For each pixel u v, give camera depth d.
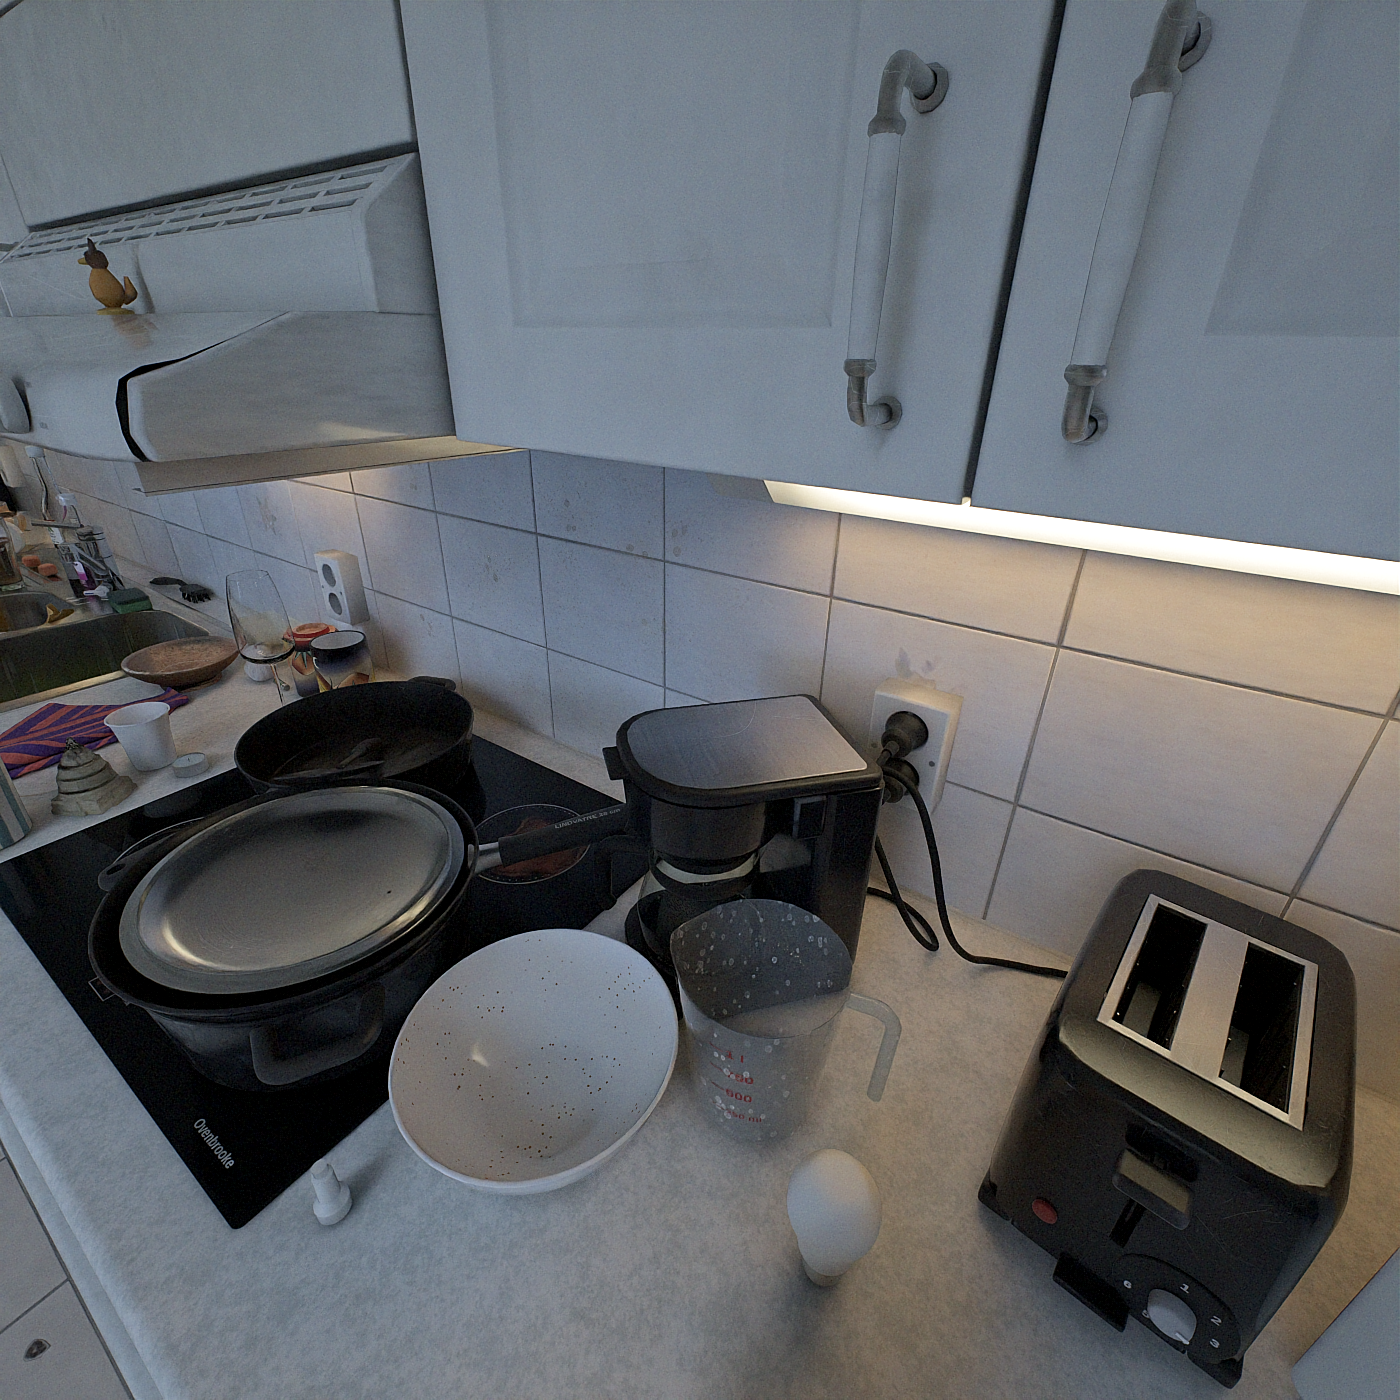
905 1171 0.488
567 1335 0.403
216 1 0.389
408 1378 0.385
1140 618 0.525
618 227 0.297
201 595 1.517
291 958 0.507
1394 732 0.464
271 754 0.906
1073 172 0.206
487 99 0.312
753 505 0.682
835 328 0.261
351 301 0.364
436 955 0.555
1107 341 0.189
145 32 0.436
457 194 0.341
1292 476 0.202
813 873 0.551
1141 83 0.166
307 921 0.549
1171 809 0.561
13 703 1.076
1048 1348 0.402
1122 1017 0.545
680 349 0.301
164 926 0.523
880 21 0.219
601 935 0.572
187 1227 0.448
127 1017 0.581
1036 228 0.215
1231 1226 0.345
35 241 0.618
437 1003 0.525
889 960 0.659
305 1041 0.496
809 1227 0.384
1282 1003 0.452
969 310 0.234
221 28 0.395
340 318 0.341
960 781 0.661
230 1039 0.479
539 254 0.326
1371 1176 0.492
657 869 0.571
